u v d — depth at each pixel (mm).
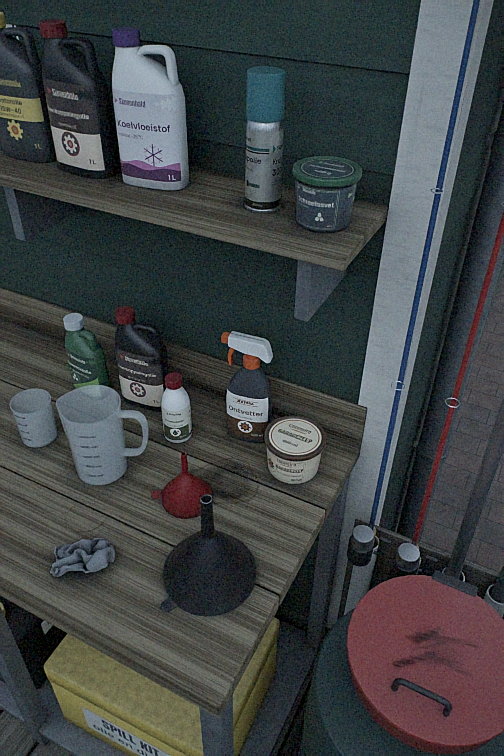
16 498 1158
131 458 1242
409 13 817
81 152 1025
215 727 970
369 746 1023
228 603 974
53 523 1114
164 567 1028
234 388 1209
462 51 810
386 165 940
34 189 1041
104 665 1407
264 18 905
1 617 1273
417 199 945
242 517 1130
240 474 1214
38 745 1607
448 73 831
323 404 1264
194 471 1217
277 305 1191
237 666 914
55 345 1542
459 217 1203
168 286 1296
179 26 971
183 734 1295
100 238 1307
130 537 1092
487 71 984
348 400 1237
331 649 1153
